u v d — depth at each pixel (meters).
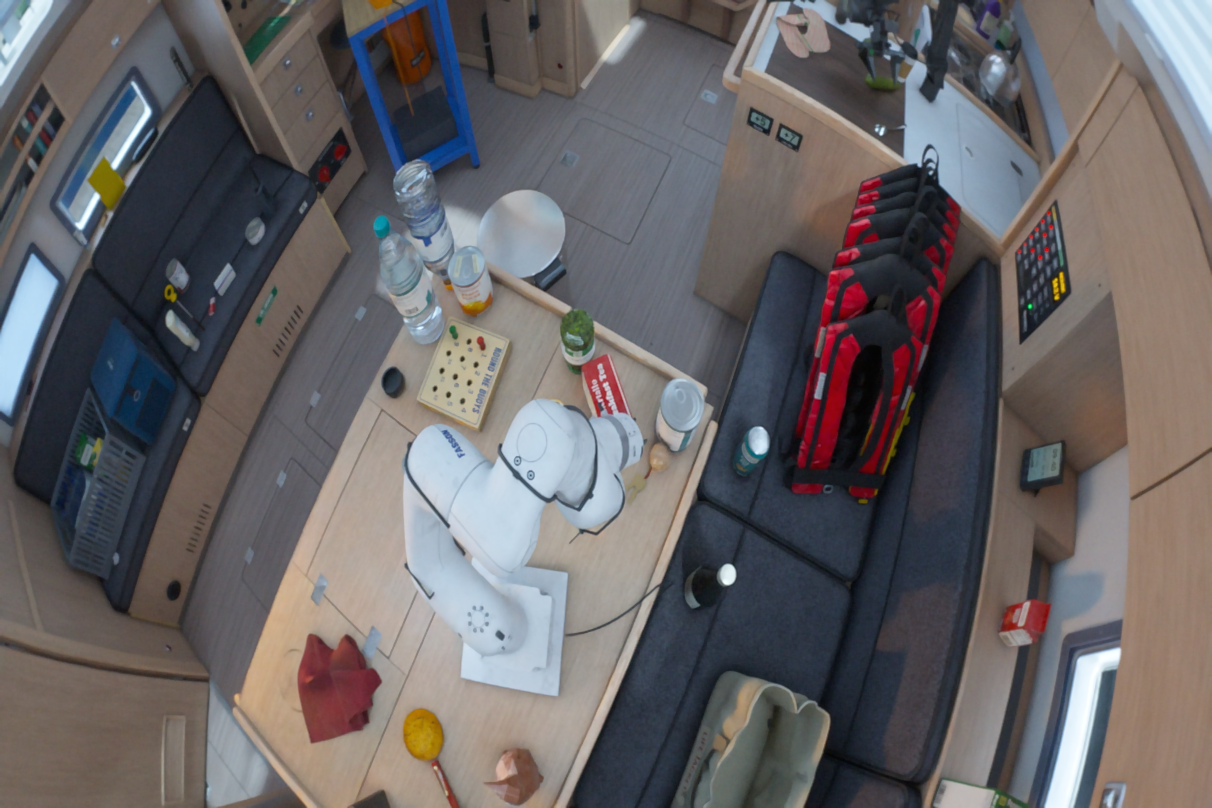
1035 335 0.746
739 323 1.914
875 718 0.839
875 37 1.018
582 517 0.611
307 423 1.806
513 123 2.278
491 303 1.107
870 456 1.145
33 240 0.830
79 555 1.005
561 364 1.067
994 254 0.982
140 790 0.901
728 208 1.515
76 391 1.111
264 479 1.731
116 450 1.115
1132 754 0.205
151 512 1.263
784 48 1.163
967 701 0.675
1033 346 0.748
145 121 1.254
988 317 0.924
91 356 1.165
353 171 2.116
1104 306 0.513
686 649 1.125
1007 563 0.753
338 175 2.029
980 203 1.017
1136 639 0.270
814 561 1.194
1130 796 0.178
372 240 2.077
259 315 1.631
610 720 1.092
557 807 0.779
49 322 1.004
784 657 1.103
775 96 1.114
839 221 1.286
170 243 1.454
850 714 0.948
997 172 1.068
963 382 0.961
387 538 0.953
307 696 0.840
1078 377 0.652
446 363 1.046
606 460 0.636
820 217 1.320
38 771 0.430
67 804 0.515
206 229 1.617
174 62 1.185
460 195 2.137
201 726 1.343
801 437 1.207
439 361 1.048
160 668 1.157
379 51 2.377
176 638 1.426
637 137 2.232
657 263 2.001
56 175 0.866
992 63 1.161
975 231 0.985
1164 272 0.316
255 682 0.841
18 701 0.428
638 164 2.175
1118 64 0.395
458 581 0.642
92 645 0.846
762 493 1.244
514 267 1.473
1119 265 0.446
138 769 0.920
